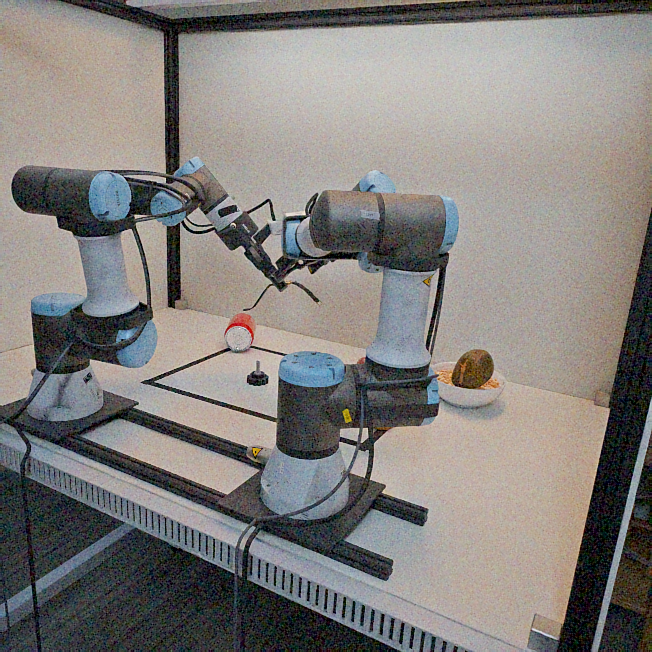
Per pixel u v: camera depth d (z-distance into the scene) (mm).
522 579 744
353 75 1436
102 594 1870
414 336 775
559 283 1314
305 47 1480
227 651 1689
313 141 1528
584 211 1257
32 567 988
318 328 1648
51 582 1602
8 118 1304
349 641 1750
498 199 1337
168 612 1815
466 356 1183
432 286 1459
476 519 862
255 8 2484
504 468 1012
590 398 1337
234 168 1665
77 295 1044
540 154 1274
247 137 1621
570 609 602
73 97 1436
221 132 1659
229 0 1378
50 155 1411
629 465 543
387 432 1117
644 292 506
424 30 1333
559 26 1203
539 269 1328
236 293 1761
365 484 675
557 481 981
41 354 1009
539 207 1299
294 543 784
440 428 1147
